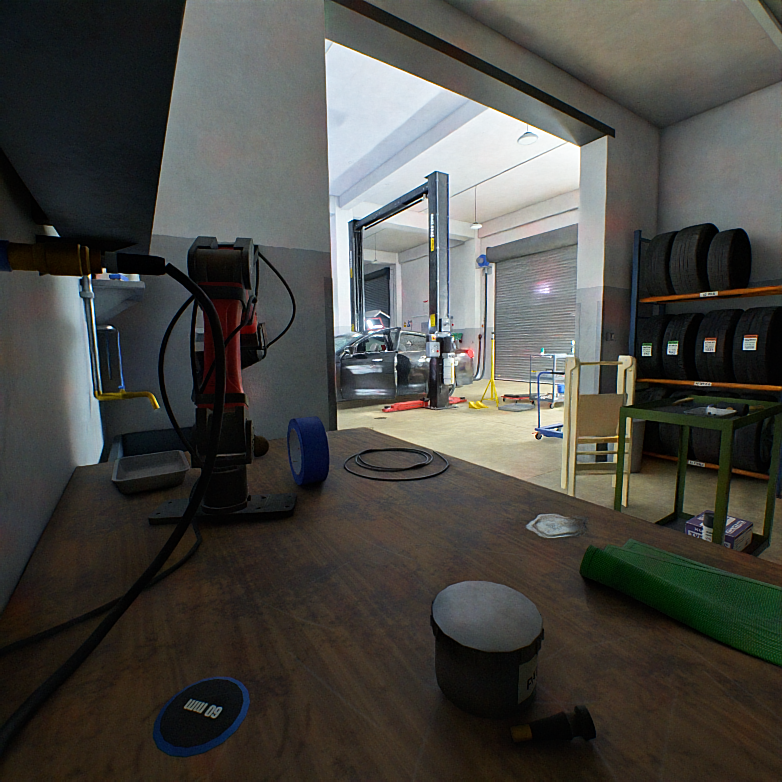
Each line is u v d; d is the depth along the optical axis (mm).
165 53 256
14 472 445
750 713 248
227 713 256
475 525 531
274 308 1963
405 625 343
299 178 1969
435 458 847
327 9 2019
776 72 2932
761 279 3263
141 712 260
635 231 3489
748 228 3304
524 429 5245
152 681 285
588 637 322
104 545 489
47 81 278
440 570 426
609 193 3413
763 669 282
